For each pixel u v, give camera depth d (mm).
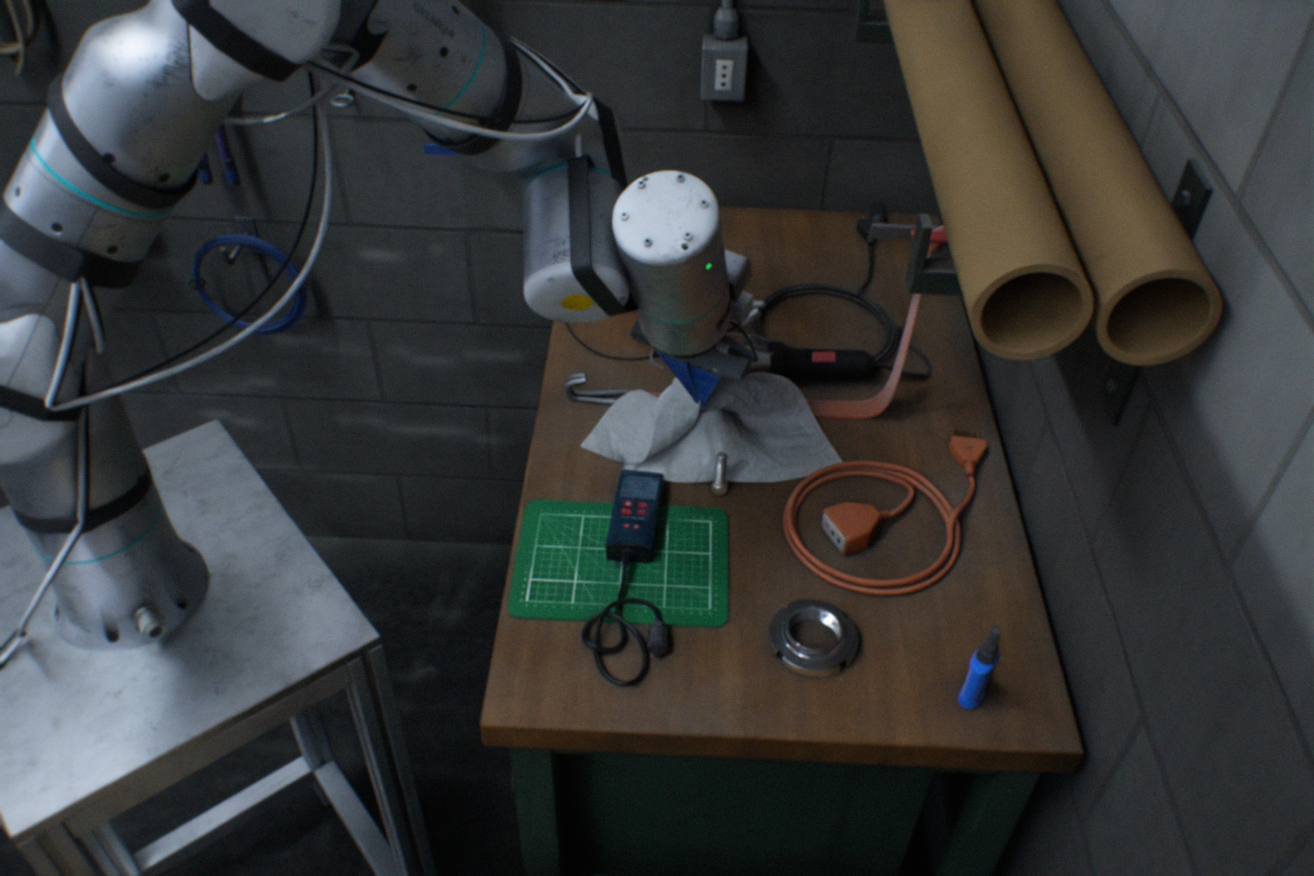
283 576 1237
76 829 1057
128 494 1078
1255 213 842
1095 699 1113
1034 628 1217
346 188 1868
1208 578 890
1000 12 1228
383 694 1241
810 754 1126
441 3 904
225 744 1124
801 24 1651
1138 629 1018
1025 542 1310
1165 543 970
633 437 1423
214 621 1189
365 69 899
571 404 1470
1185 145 966
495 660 1170
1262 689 802
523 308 2021
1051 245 860
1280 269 803
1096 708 1109
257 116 1785
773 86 1717
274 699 1130
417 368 2126
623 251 1017
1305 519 757
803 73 1701
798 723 1123
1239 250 864
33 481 1013
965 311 1645
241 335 963
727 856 1409
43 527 1051
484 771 2052
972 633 1210
